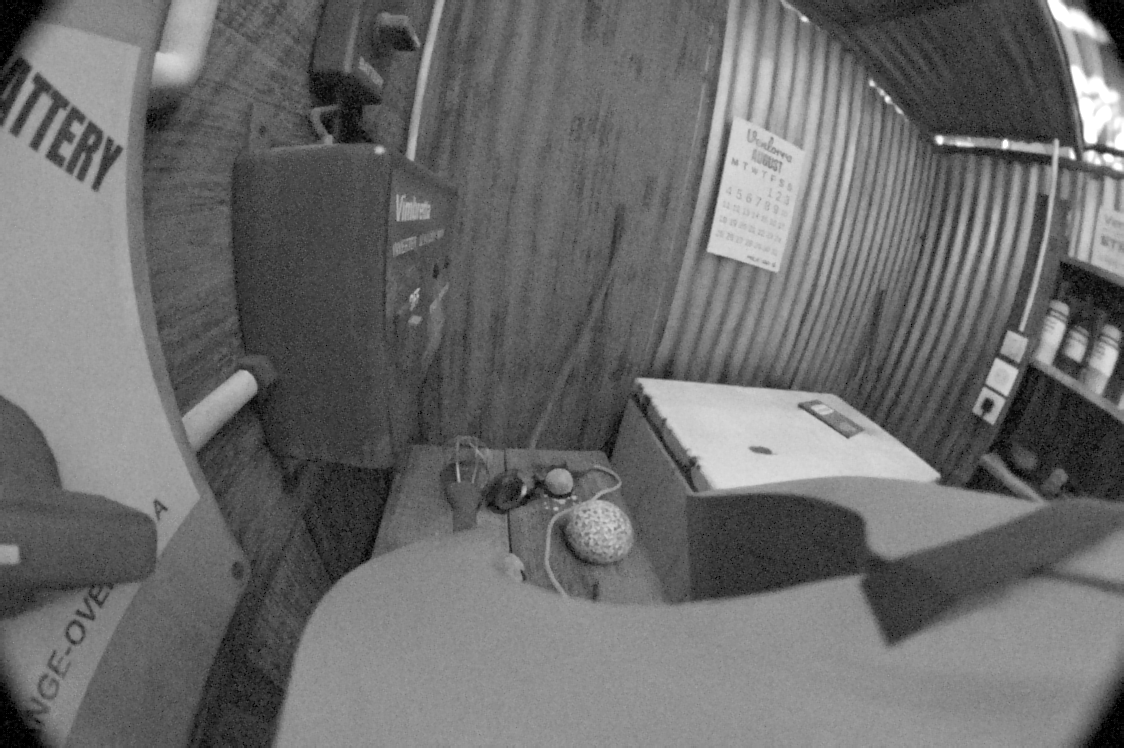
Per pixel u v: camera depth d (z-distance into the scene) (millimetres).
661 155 819
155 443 52
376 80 206
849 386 1329
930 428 1031
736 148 814
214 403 125
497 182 792
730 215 902
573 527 477
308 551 282
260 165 123
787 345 1165
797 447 746
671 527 701
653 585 445
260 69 110
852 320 1179
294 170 130
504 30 617
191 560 60
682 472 703
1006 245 649
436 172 751
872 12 534
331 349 175
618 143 785
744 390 1030
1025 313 454
